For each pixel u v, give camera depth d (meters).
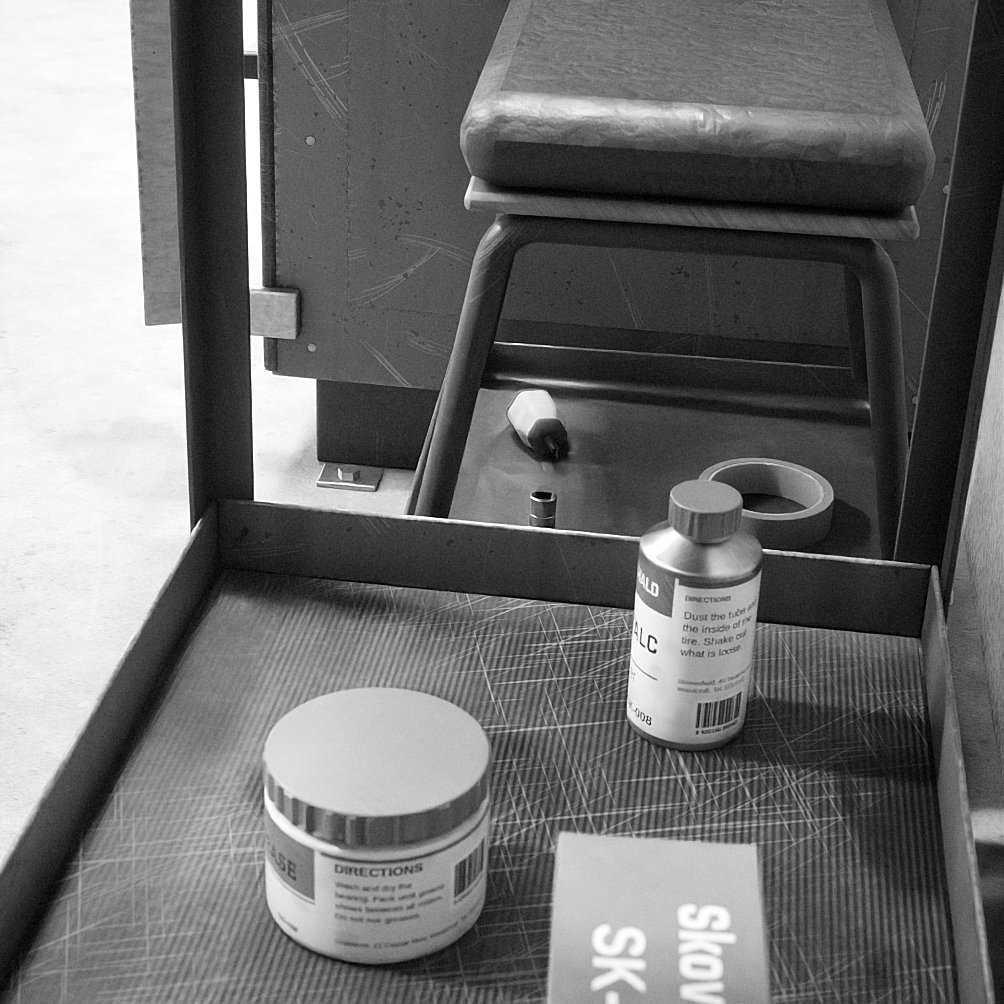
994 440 1.481
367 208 1.559
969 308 1.094
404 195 1.550
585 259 1.555
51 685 1.361
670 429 1.497
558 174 1.122
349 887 0.887
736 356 1.577
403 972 0.905
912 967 0.921
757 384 1.551
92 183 2.304
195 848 0.980
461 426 1.210
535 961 0.915
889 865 0.989
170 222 1.561
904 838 1.009
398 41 1.495
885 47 1.248
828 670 1.150
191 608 1.173
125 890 0.949
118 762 1.045
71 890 0.948
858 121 1.104
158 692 1.103
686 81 1.155
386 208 1.557
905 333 1.549
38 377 1.814
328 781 0.890
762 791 1.041
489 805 0.927
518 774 1.046
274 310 1.598
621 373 1.558
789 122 1.104
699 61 1.196
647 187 1.122
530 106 1.113
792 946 0.931
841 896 0.966
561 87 1.133
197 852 0.977
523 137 1.112
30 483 1.627
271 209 1.570
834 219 1.122
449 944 0.921
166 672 1.121
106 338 1.900
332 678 1.122
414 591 1.213
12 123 2.498
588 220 1.152
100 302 1.981
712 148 1.105
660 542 1.039
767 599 1.190
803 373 1.543
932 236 1.511
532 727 1.086
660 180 1.117
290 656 1.141
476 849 0.912
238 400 1.180
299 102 1.528
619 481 1.416
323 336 1.616
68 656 1.395
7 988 0.886
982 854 1.232
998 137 1.049
